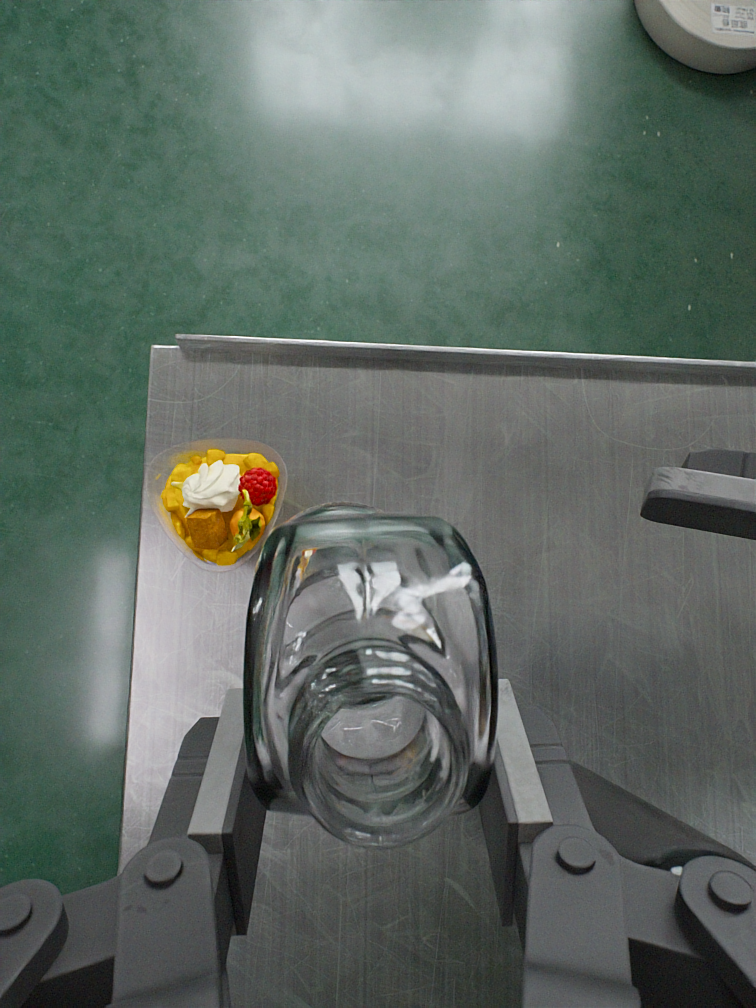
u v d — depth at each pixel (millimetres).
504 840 108
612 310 1429
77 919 96
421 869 440
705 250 1468
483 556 473
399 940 433
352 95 1444
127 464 1292
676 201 1479
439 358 482
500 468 483
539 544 478
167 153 1387
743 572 489
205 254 1364
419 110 1453
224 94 1417
